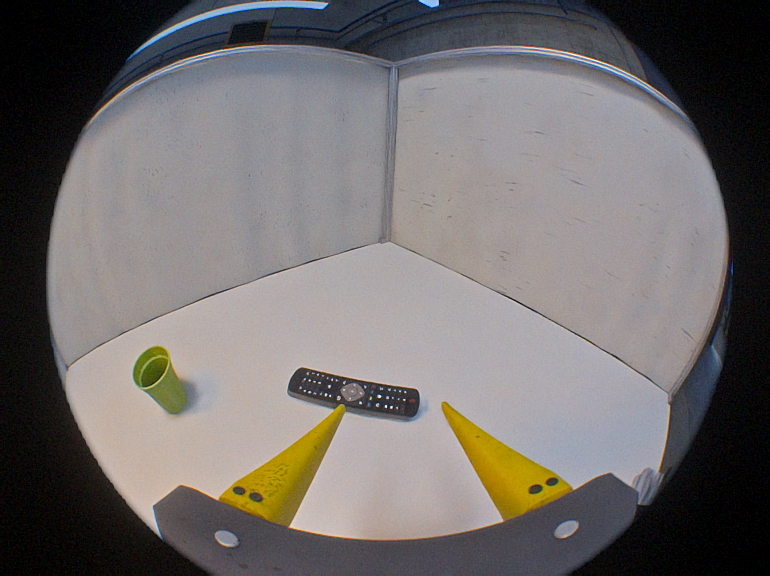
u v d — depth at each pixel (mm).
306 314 488
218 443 216
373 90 570
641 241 268
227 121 369
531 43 851
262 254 590
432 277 646
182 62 168
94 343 219
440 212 663
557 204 408
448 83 475
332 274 638
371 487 208
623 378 300
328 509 175
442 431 280
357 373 366
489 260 585
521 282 538
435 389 343
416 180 686
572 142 325
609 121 231
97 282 227
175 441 184
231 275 545
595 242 363
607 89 187
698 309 130
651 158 180
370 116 612
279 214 578
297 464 67
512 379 352
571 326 451
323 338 430
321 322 469
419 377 364
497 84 384
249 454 218
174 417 220
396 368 379
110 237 243
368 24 2200
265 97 401
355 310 509
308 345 412
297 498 53
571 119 300
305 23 1692
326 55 418
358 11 1925
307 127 517
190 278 463
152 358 234
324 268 666
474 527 149
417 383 354
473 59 386
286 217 593
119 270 289
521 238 503
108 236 236
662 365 234
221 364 342
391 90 586
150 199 311
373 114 614
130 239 300
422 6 2302
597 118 250
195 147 349
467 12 993
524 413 291
